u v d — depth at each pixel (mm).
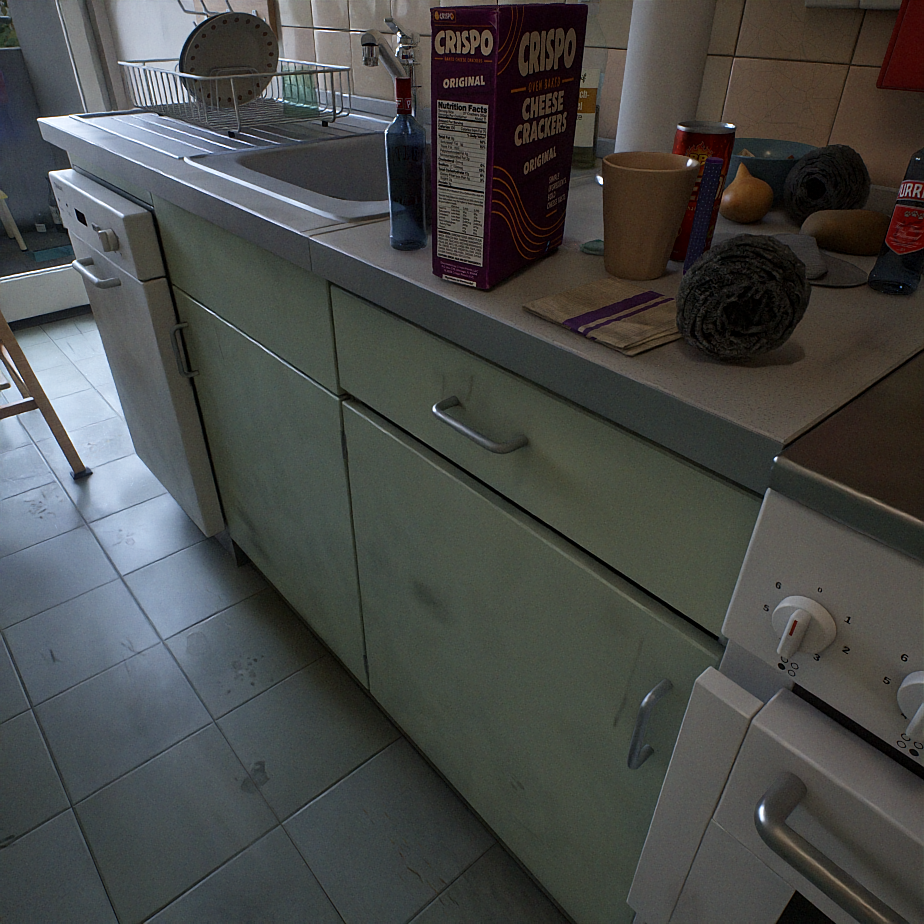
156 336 1259
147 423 1567
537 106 581
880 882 428
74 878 1051
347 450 920
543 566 675
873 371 490
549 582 677
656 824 590
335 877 1054
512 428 634
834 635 413
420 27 1328
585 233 769
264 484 1237
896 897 423
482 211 578
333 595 1171
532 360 552
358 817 1131
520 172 591
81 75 2531
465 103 541
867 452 403
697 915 593
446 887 1043
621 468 546
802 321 564
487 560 751
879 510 364
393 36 1394
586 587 636
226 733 1258
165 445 1510
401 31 1178
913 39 721
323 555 1138
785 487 401
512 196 593
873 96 813
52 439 2080
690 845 564
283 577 1356
